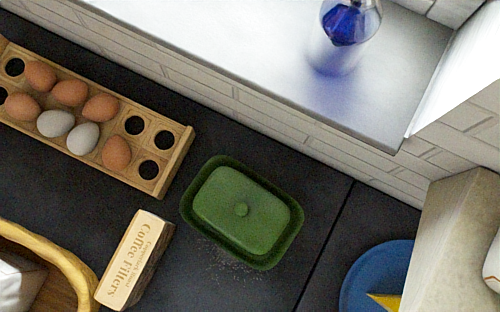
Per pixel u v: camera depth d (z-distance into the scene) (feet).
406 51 2.237
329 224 3.275
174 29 2.248
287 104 2.249
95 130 3.157
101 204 3.289
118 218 3.277
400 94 2.210
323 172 3.321
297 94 2.209
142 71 3.308
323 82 2.217
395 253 3.226
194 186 3.259
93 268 3.234
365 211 3.287
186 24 2.251
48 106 3.262
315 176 3.317
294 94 2.209
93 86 3.282
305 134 2.892
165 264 3.238
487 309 1.996
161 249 3.023
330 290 3.219
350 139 2.583
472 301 2.000
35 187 3.303
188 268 3.235
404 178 2.790
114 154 3.095
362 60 2.231
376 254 3.215
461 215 2.045
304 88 2.213
